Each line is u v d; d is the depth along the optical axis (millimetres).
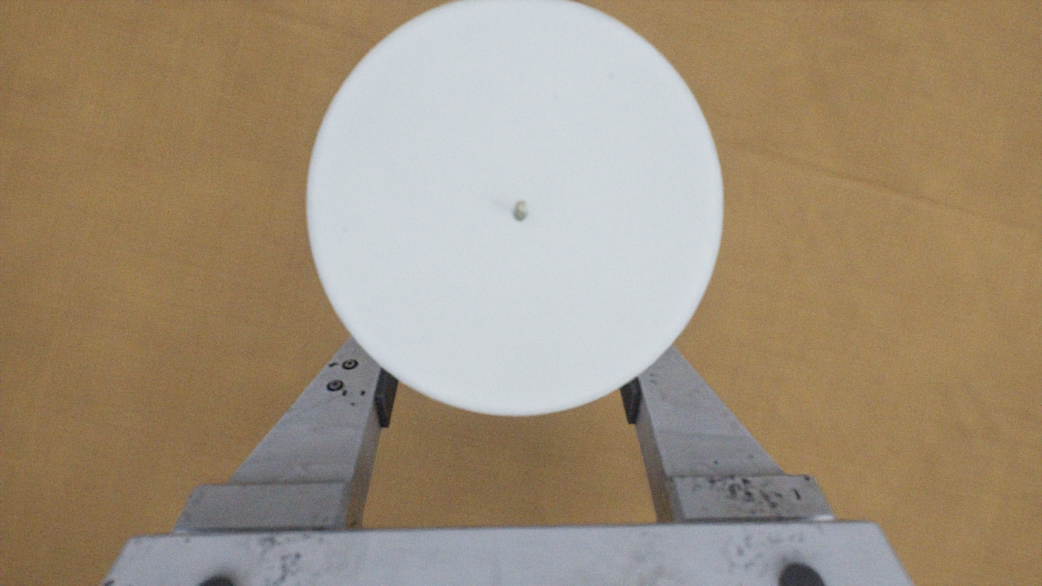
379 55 95
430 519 293
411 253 100
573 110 98
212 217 280
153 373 278
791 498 110
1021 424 325
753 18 307
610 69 98
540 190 100
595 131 99
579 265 102
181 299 279
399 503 291
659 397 134
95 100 274
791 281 311
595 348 104
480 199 99
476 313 102
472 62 96
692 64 304
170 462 280
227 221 281
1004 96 322
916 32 316
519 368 104
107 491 277
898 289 317
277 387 284
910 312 318
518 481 297
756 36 307
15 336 272
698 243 103
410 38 95
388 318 101
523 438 297
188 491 281
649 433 130
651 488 128
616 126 99
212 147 280
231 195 281
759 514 107
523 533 92
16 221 272
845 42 312
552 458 299
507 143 98
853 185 314
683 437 124
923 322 319
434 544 90
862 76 313
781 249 310
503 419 296
